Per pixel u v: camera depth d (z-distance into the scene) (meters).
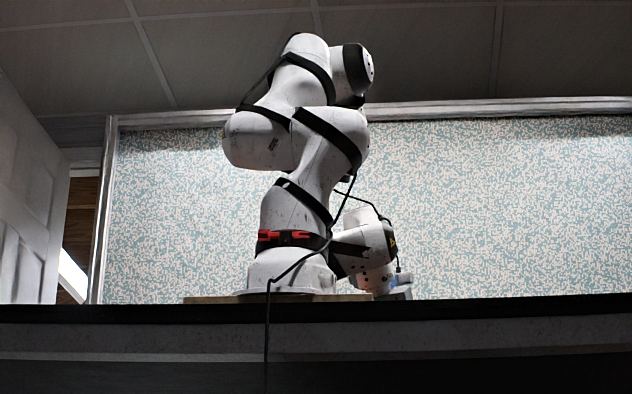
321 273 1.562
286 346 1.440
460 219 2.881
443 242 2.856
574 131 2.955
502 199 2.892
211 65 3.598
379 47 3.466
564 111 2.960
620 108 2.921
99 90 3.769
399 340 1.422
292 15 3.300
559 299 1.405
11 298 3.264
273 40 3.441
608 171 2.885
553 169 2.912
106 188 3.015
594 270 2.769
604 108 2.925
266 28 3.374
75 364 1.723
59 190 3.724
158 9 3.276
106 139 3.087
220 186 3.020
